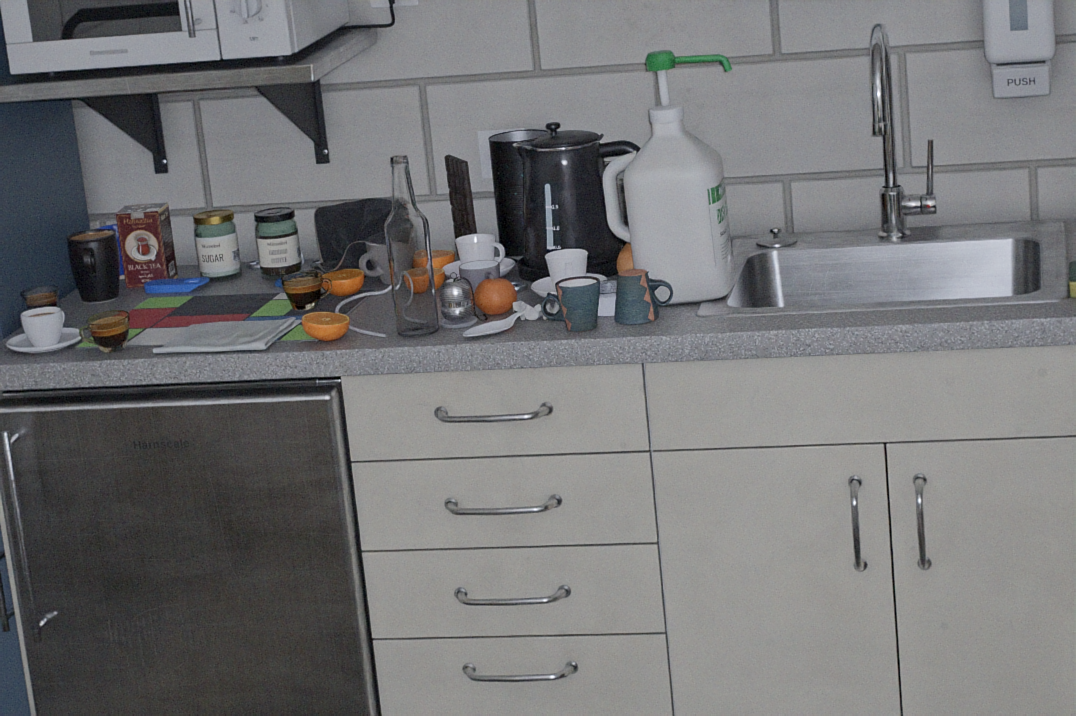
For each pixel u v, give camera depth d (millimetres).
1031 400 3560
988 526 3623
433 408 3730
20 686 4139
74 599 3883
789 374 3615
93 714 3933
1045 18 3900
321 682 3845
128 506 3822
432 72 4201
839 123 4099
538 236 3968
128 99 4187
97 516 3836
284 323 3839
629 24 4118
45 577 3882
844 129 4101
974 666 3686
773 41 4086
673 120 3723
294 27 3857
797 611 3713
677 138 3724
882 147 4008
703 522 3701
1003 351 3548
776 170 4140
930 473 3617
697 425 3661
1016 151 4059
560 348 3625
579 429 3697
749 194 4159
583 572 3758
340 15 4112
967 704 3705
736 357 3580
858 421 3615
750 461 3662
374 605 3837
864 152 4105
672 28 4106
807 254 4032
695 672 3770
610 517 3726
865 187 4121
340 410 3753
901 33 4040
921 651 3695
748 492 3676
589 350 3618
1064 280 3661
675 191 3702
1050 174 4060
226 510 3794
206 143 4309
